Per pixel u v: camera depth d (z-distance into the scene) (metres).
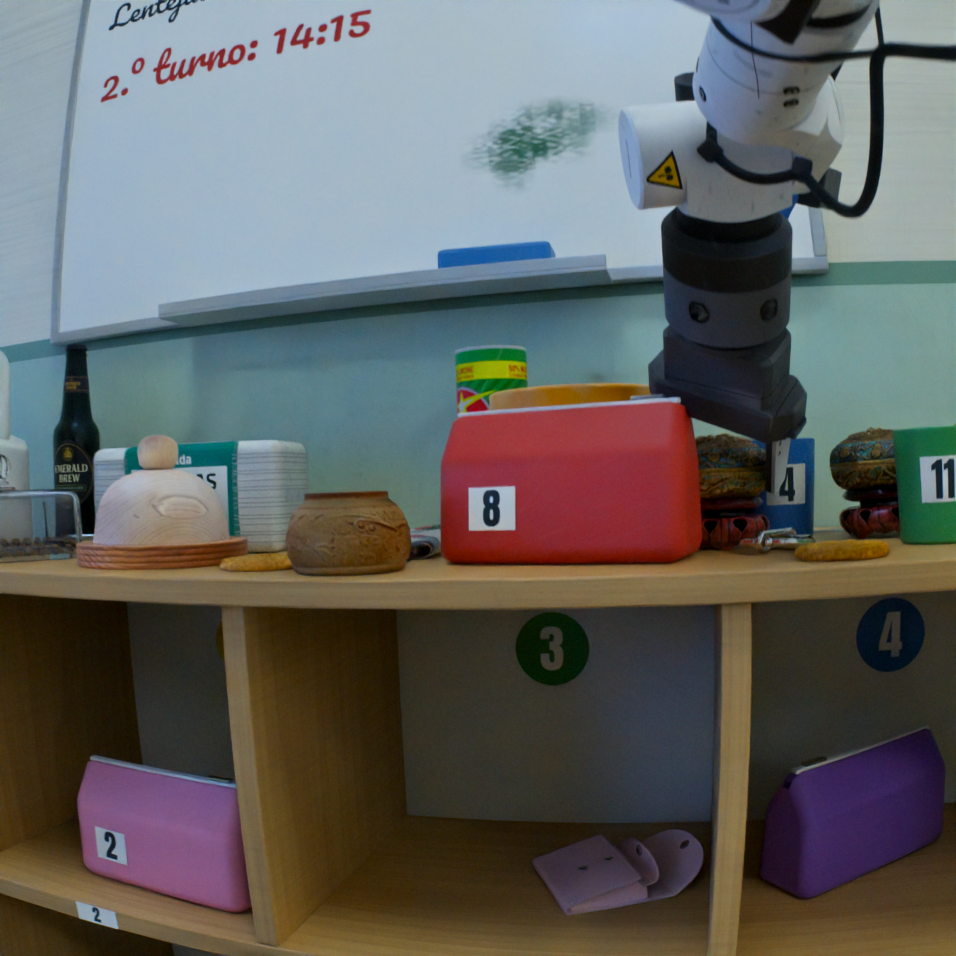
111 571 0.662
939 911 0.554
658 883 0.692
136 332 1.039
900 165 0.833
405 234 0.950
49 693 0.843
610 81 0.897
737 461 0.651
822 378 0.855
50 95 1.112
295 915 0.634
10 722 0.777
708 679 0.834
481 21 0.934
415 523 0.957
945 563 0.485
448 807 0.896
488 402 0.812
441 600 0.564
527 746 0.877
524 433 0.650
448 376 0.952
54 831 0.802
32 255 1.105
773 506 0.708
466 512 0.653
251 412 1.009
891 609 0.790
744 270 0.535
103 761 0.730
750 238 0.533
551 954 0.586
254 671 0.616
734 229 0.529
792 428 0.608
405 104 0.954
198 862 0.661
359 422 0.976
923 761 0.679
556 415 0.648
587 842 0.757
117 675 0.966
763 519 0.680
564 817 0.865
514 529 0.633
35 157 1.113
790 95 0.387
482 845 0.814
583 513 0.613
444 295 0.918
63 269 1.068
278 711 0.647
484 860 0.777
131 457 0.859
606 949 0.586
